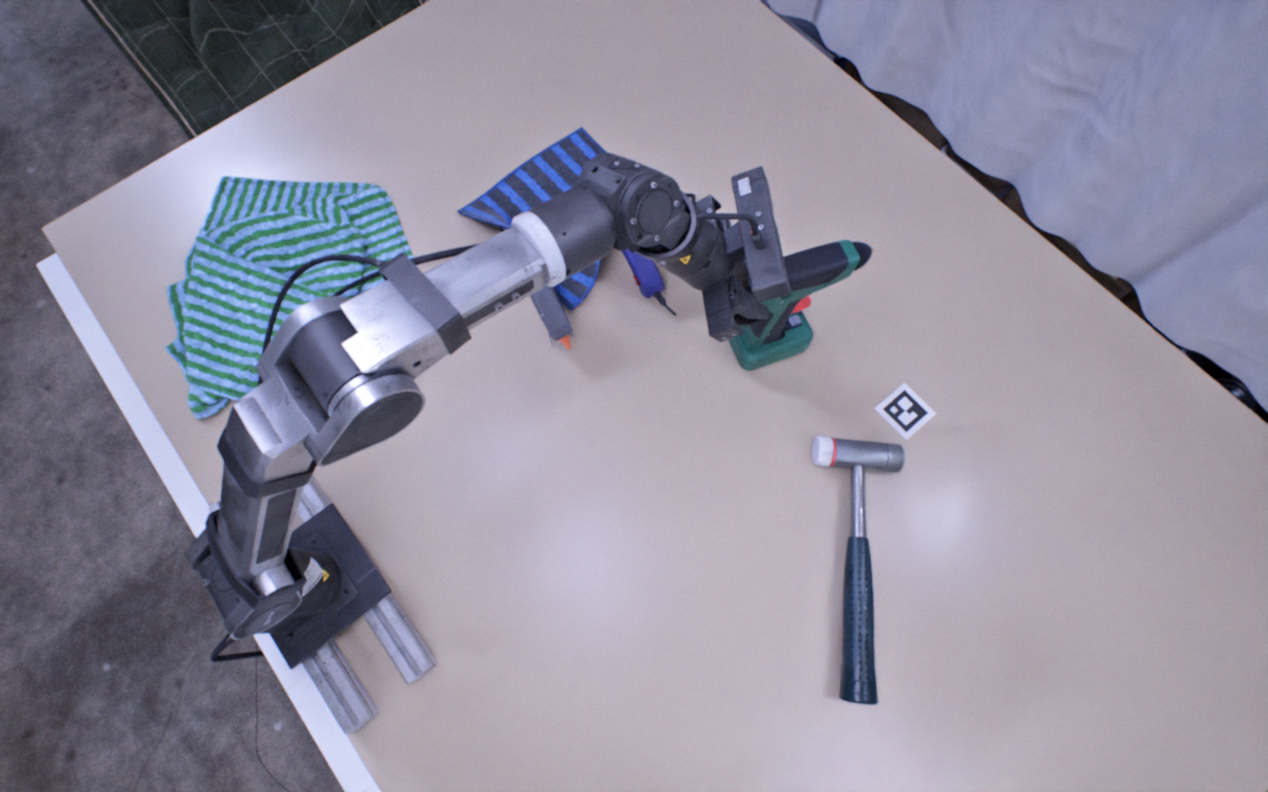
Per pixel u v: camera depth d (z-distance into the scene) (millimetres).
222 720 1492
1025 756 670
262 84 1909
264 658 1533
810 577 730
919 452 774
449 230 885
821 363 813
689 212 525
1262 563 727
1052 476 762
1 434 1724
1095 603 716
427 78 971
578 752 678
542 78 967
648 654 707
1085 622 710
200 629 1557
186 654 1539
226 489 479
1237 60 598
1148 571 726
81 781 1457
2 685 1524
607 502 762
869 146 917
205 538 561
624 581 733
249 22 1935
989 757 670
